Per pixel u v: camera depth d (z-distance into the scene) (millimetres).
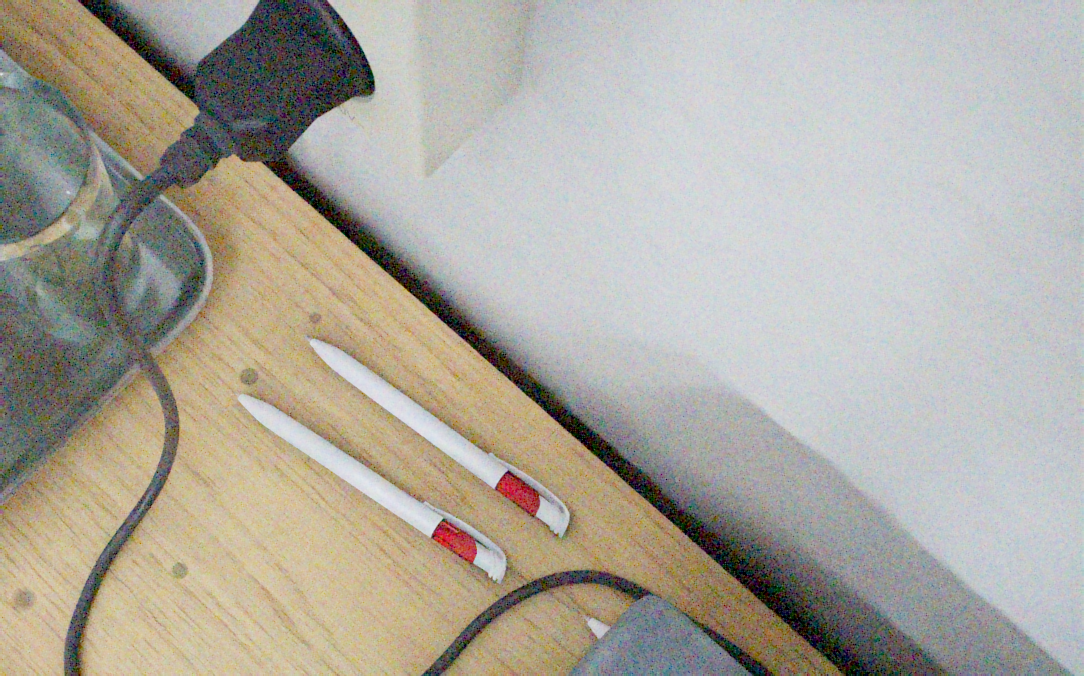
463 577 493
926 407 319
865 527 403
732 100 278
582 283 418
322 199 558
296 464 502
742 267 332
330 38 300
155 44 562
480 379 509
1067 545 320
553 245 411
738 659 482
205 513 498
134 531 496
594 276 407
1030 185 231
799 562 471
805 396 363
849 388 340
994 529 342
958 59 221
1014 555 345
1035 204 234
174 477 501
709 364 394
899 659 473
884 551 407
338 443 504
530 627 489
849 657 514
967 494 338
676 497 518
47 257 518
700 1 260
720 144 295
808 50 247
